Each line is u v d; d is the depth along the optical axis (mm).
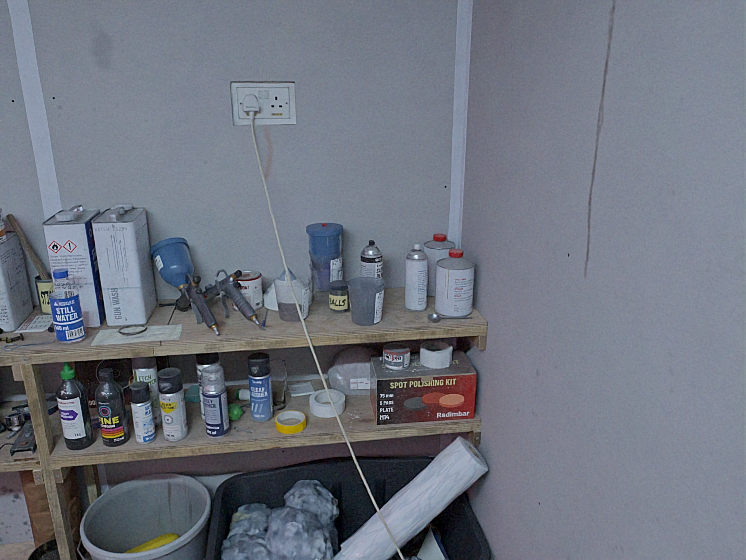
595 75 1072
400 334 1677
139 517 2046
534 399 1410
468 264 1723
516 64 1419
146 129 1714
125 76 1663
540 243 1335
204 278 1875
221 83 1706
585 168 1122
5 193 1710
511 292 1521
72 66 1636
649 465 966
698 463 849
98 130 1696
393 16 1719
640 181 953
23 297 1716
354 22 1709
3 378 1878
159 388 1652
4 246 1610
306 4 1675
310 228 1779
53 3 1583
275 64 1712
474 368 1856
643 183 945
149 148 1731
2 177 1696
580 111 1131
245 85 1730
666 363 910
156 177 1759
